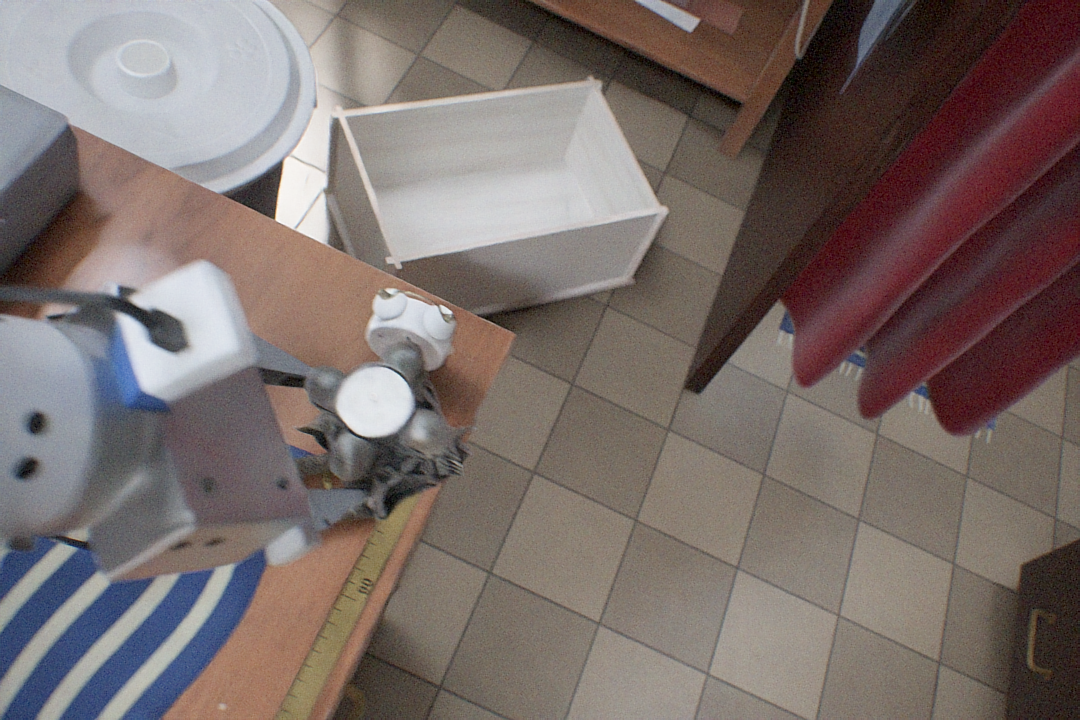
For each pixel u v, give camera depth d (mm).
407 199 1897
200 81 1346
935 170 1339
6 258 682
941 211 1269
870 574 1762
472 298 1771
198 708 589
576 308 1886
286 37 1402
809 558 1747
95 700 576
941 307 1457
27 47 1258
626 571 1647
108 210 738
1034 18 1147
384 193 1890
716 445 1814
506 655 1528
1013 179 1162
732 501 1764
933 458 1925
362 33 2098
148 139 1236
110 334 381
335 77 2019
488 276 1721
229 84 1311
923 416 1970
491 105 1807
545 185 2002
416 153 1848
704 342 1861
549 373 1799
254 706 597
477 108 1800
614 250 1818
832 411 1919
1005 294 1313
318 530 442
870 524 1814
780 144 2087
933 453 1931
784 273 1511
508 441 1711
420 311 687
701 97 2268
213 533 372
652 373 1857
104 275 712
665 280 1975
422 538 1586
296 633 624
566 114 1921
